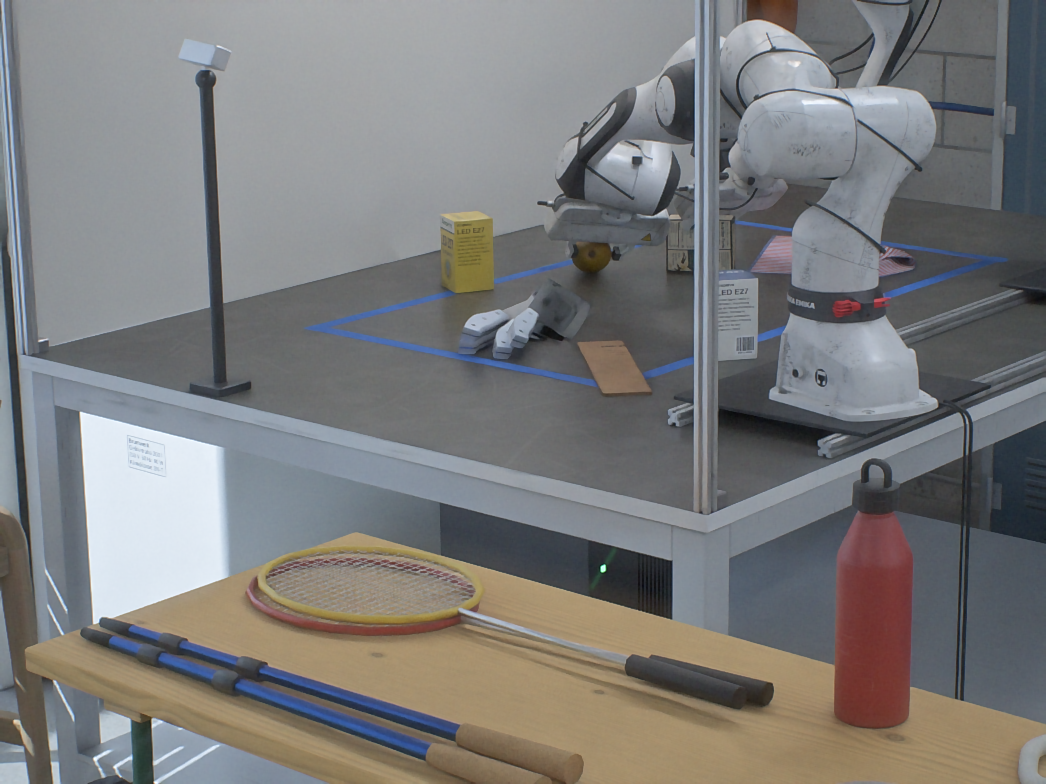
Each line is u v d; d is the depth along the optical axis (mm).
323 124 3955
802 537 4606
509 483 2982
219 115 3782
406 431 3141
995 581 4356
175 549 4254
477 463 3010
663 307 3780
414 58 4091
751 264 4068
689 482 2913
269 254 3910
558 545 3703
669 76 3366
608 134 3629
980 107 5077
